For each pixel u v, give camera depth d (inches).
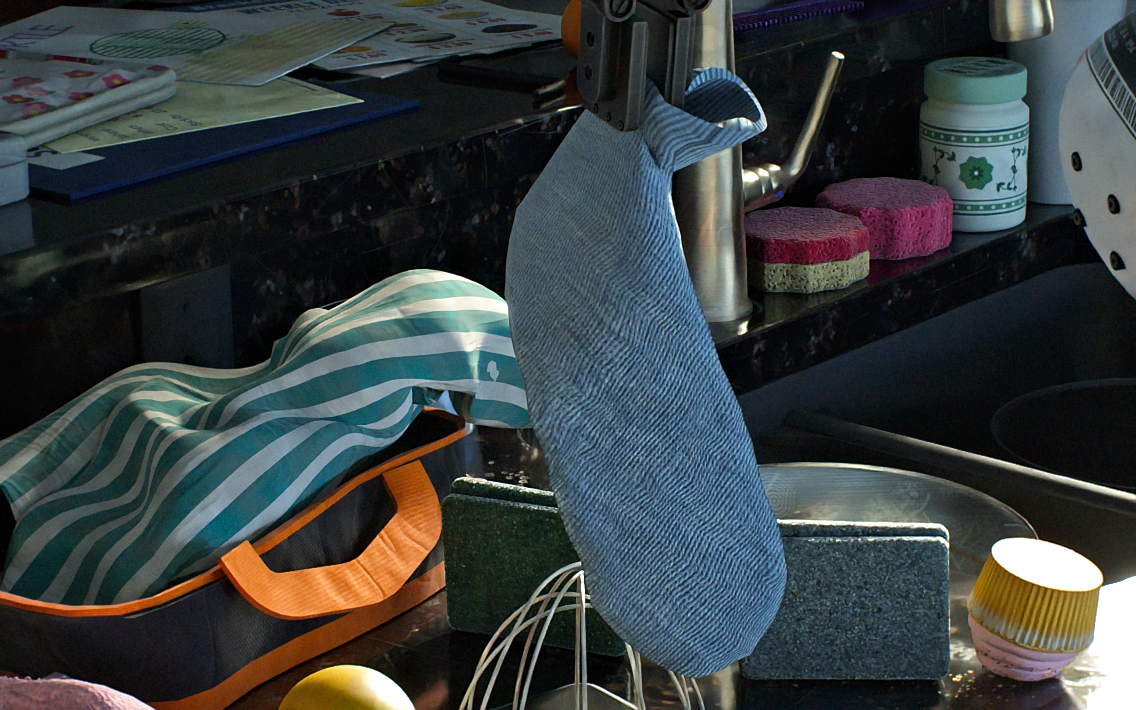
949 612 57.46
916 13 84.42
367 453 58.12
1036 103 92.53
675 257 39.29
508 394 60.93
